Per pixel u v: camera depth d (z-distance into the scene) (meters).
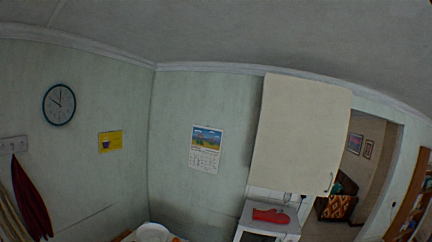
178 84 1.427
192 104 1.393
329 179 0.764
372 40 0.307
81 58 0.715
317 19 0.378
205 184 1.413
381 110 0.810
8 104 0.238
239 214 1.315
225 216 1.373
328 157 0.764
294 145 0.836
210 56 1.108
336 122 0.736
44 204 0.436
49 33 0.389
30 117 0.420
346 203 1.957
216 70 1.289
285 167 0.860
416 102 0.433
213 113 1.335
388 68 0.396
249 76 1.211
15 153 0.298
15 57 0.215
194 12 0.512
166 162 1.540
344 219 1.979
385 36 0.232
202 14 0.525
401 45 0.192
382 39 0.258
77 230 0.697
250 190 1.267
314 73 0.979
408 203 0.483
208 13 0.513
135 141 1.420
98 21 0.499
